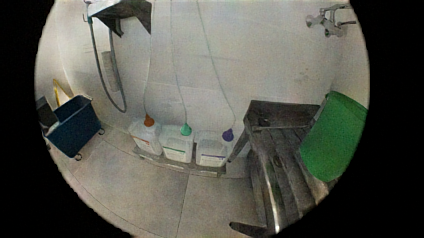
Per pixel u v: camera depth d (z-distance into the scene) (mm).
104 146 554
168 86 463
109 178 352
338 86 273
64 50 471
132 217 190
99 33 376
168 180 472
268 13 274
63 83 610
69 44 431
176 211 296
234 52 358
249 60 362
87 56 456
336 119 120
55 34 376
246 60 364
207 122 537
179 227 207
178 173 529
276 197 130
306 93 380
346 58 214
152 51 395
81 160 343
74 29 367
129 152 591
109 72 400
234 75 398
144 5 263
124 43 391
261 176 213
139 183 405
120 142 645
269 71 368
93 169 345
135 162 532
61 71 568
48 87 381
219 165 455
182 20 329
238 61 371
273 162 387
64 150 223
